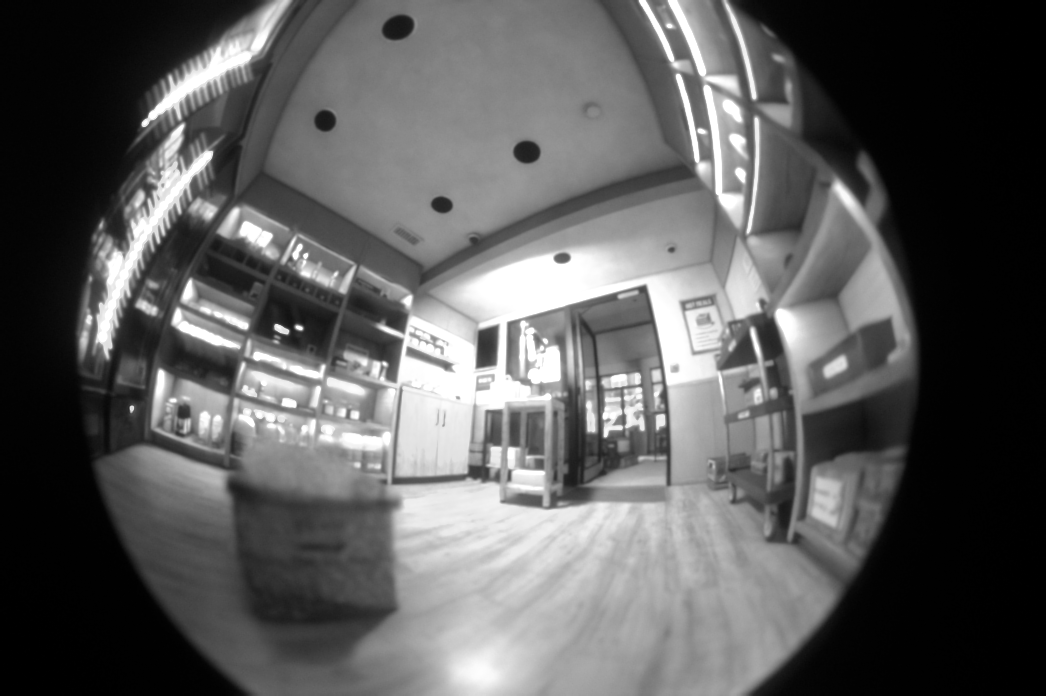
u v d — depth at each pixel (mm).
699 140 656
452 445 2427
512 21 395
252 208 1017
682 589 341
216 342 872
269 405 1140
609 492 1812
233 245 923
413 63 623
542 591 510
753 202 442
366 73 609
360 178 1391
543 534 1013
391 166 1341
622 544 779
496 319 3592
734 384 1537
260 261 1134
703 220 1468
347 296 1763
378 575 371
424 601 424
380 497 440
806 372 371
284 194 1230
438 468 2216
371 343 2300
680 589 345
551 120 1025
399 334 2166
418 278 2440
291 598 196
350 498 392
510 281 2756
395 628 283
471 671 185
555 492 2002
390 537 432
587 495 1789
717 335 1744
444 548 807
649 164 1170
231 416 885
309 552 284
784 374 825
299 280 1465
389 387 1959
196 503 293
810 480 249
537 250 2239
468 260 2176
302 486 359
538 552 807
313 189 1370
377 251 2049
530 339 2055
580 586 515
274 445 661
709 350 1769
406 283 2307
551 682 147
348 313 1762
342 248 1741
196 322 817
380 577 372
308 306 1616
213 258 830
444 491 1886
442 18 353
